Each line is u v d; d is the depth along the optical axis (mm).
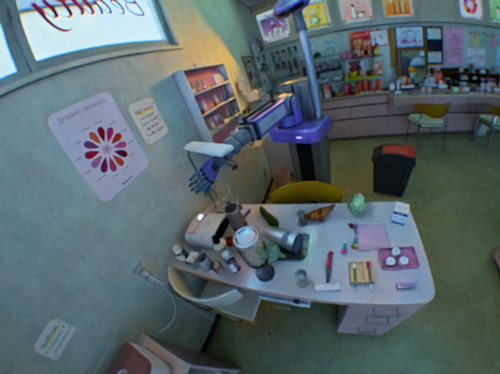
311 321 1020
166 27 868
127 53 638
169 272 787
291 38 2227
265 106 933
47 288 361
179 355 601
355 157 2342
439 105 1409
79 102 496
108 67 585
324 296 544
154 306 753
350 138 2798
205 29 1202
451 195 1266
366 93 2263
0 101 243
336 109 2568
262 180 2176
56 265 407
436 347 552
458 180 1340
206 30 1215
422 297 395
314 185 986
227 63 1520
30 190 357
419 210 1332
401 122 2269
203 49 1192
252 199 1890
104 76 576
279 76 2717
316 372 749
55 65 395
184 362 523
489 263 675
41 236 378
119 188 667
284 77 2565
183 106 1029
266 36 2315
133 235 714
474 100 1392
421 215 1286
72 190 491
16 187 316
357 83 2250
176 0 885
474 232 903
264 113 830
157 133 857
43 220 390
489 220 876
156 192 849
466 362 375
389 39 1836
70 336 376
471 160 1427
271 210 993
